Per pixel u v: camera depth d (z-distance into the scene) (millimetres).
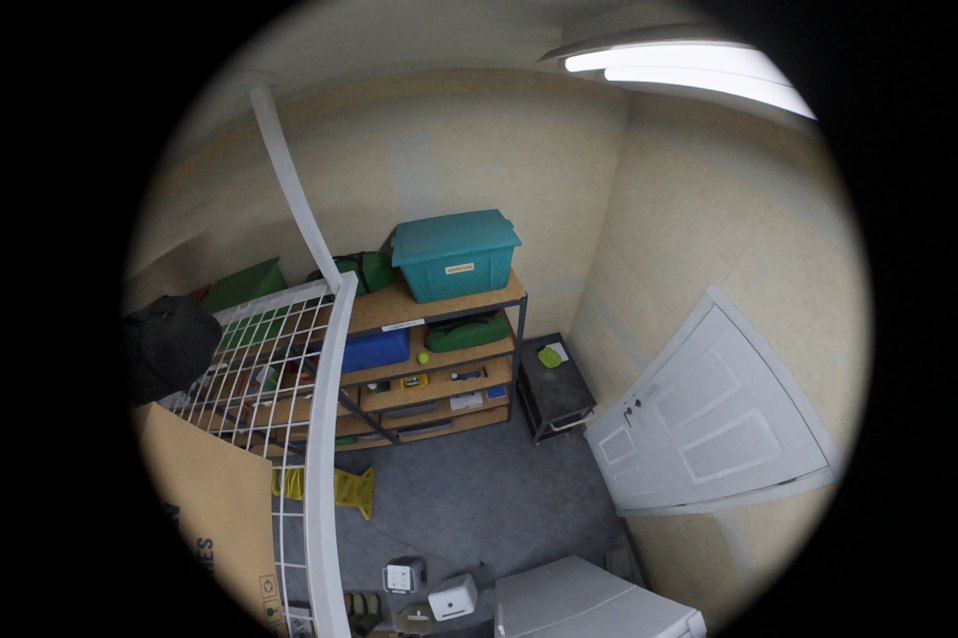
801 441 433
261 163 672
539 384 1930
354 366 1275
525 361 2078
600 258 1608
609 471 1918
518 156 1046
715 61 104
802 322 448
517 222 1336
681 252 942
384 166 916
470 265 991
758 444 620
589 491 1973
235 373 1240
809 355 428
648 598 549
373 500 1880
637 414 1479
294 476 1384
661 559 1148
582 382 1914
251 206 779
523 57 524
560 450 2269
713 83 162
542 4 184
